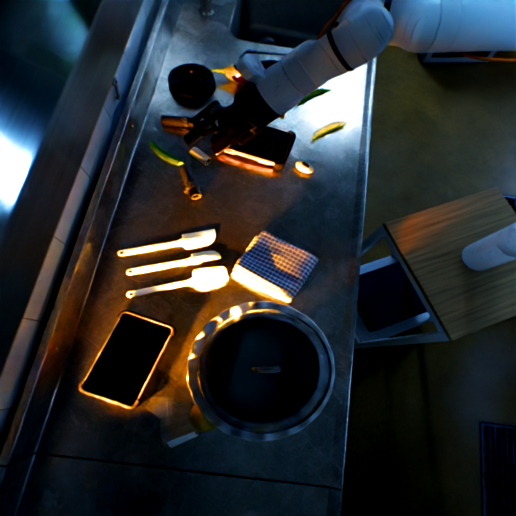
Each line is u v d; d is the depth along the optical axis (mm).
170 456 796
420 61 2433
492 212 1088
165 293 907
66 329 817
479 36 484
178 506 768
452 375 1795
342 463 814
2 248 133
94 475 773
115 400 788
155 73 1081
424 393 1757
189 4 1217
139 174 1004
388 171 2139
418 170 2158
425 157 2192
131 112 958
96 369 808
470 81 2414
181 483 782
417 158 2185
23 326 721
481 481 1655
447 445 1692
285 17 1464
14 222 137
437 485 1635
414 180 2134
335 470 811
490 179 2181
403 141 2215
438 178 2152
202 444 809
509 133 2303
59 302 783
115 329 839
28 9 165
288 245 904
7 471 686
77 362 840
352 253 981
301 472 808
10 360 699
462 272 1019
